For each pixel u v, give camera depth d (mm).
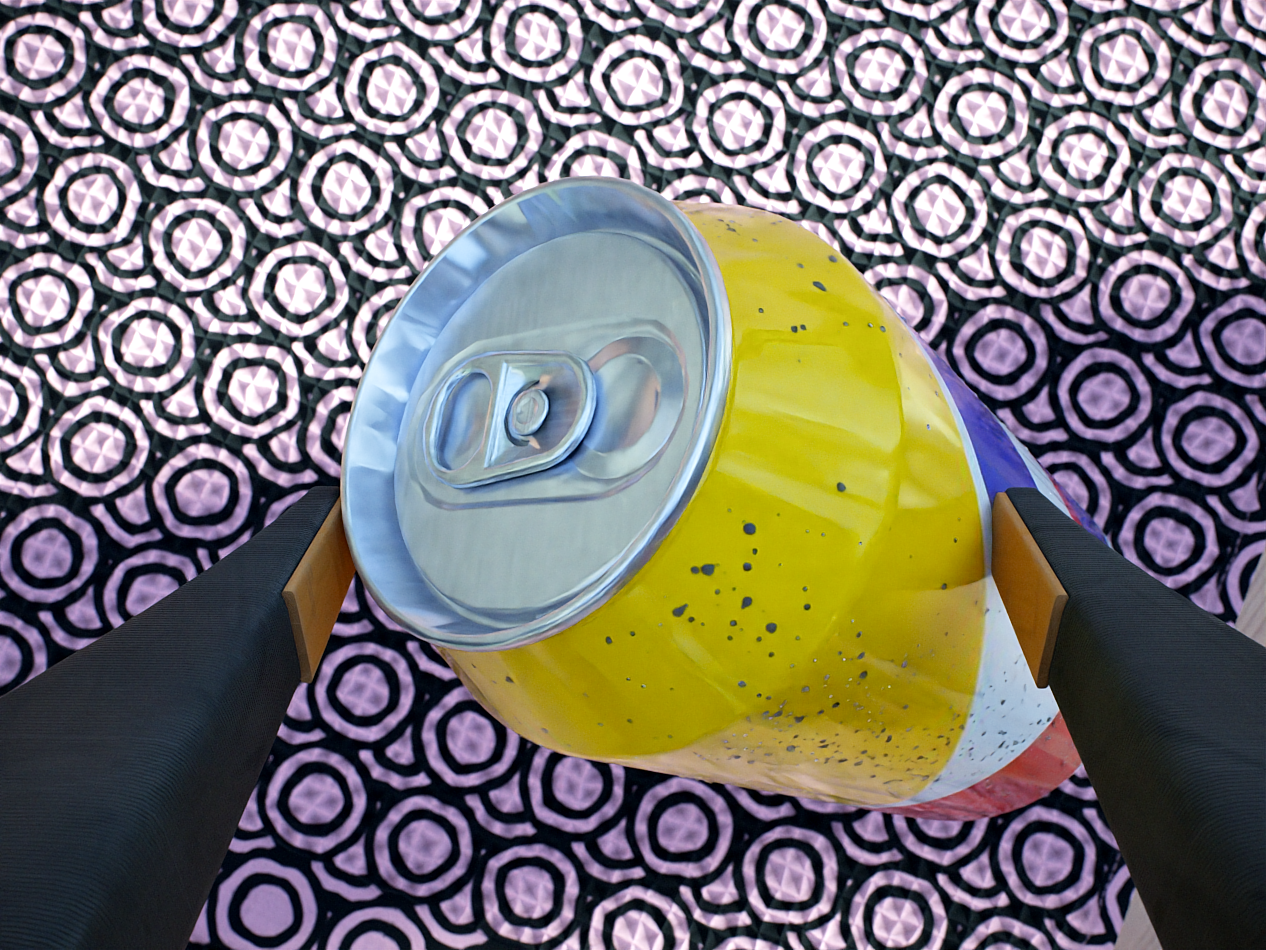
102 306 290
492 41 300
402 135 297
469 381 120
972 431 124
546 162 297
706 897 281
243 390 289
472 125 297
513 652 104
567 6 301
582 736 112
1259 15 306
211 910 277
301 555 112
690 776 127
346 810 280
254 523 286
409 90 298
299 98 297
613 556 100
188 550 285
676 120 299
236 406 289
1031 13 305
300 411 289
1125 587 104
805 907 281
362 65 298
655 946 279
